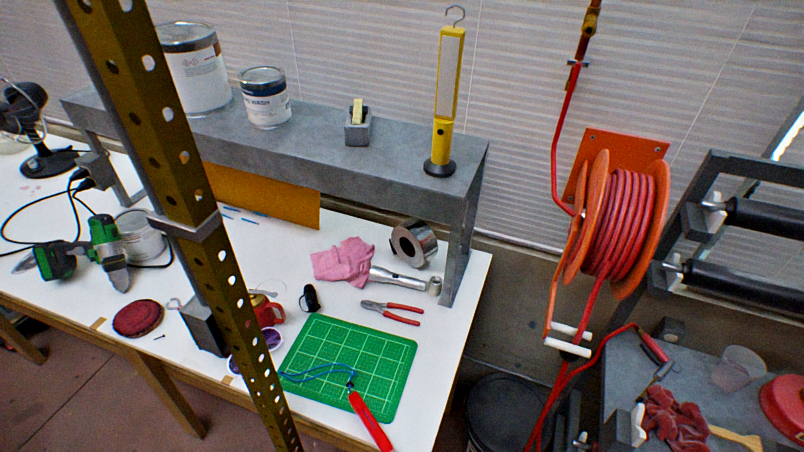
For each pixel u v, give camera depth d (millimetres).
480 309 1531
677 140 958
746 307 1156
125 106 408
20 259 1251
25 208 1421
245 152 1038
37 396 1893
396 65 1083
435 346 1066
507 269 1358
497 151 1134
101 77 402
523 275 1350
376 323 1113
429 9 968
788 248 1021
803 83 810
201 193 1482
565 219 1193
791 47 787
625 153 981
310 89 1223
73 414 1838
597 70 924
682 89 888
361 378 994
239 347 685
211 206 519
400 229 1212
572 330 923
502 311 1495
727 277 917
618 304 1209
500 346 1627
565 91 979
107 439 1765
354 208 1432
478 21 940
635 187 800
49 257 1141
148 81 395
